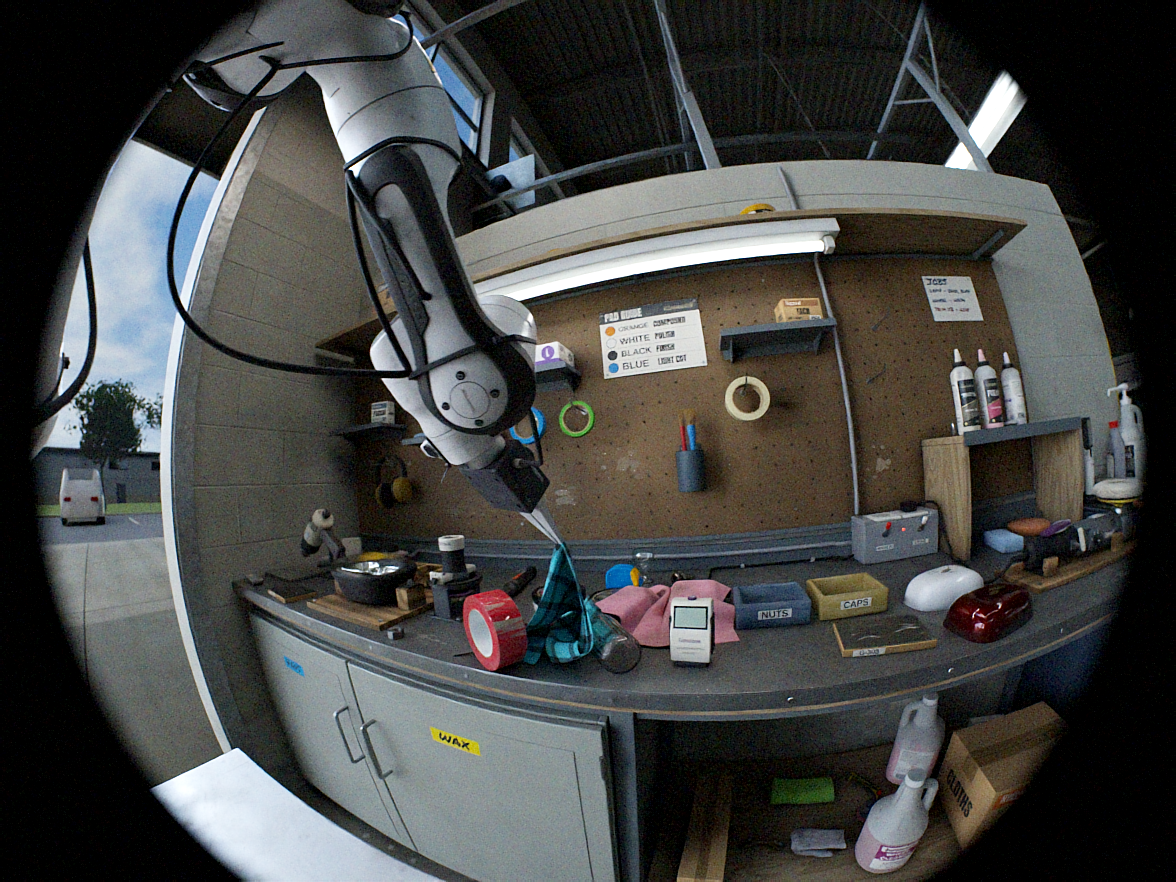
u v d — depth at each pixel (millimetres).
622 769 464
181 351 720
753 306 957
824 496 875
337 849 128
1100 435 514
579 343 1115
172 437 697
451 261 239
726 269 983
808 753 829
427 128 214
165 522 732
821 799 599
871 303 843
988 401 603
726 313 981
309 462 1230
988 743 374
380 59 162
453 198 2235
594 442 1084
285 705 754
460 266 248
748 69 2948
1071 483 466
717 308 989
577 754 464
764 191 971
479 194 2478
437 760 549
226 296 868
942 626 375
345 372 241
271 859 93
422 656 536
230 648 763
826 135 1456
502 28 2392
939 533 690
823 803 592
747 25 2291
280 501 1083
